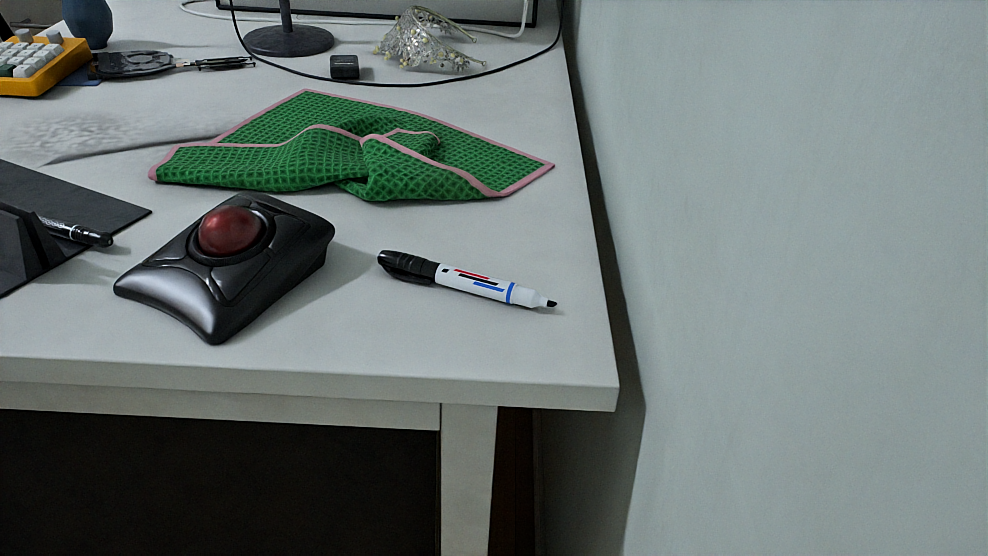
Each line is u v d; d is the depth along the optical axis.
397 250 0.577
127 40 0.956
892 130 0.194
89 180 0.644
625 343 0.554
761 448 0.273
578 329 0.507
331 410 0.496
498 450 1.379
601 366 0.476
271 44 0.940
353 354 0.473
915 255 0.180
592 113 0.824
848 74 0.220
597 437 0.665
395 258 0.541
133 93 0.811
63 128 0.728
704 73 0.377
